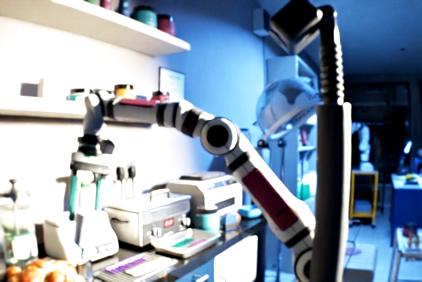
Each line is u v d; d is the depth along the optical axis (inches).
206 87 79.05
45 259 31.25
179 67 69.08
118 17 41.57
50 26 40.17
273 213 21.77
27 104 30.30
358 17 114.89
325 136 17.17
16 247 28.48
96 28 43.28
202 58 77.31
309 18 16.31
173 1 66.49
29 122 38.77
